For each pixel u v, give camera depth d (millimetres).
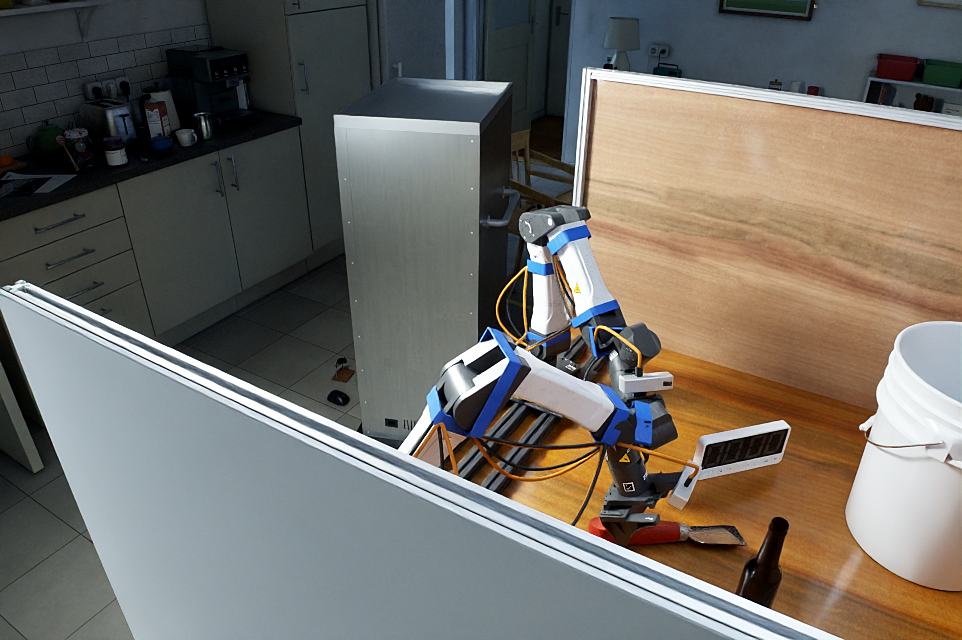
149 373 477
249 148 3245
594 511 1258
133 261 2861
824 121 1331
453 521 364
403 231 2047
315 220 3789
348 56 3658
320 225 3836
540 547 341
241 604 576
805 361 1565
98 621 1932
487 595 377
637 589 319
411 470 394
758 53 4531
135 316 2942
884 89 4030
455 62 5598
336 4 3473
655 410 1094
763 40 4480
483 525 353
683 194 1549
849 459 1384
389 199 2004
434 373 2287
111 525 670
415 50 3975
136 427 530
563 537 351
